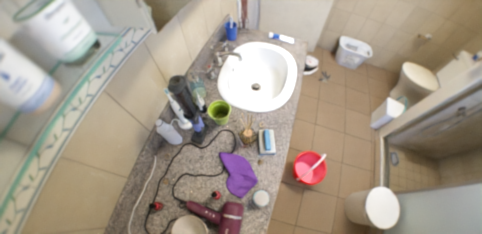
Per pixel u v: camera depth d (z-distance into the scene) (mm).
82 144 367
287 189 1445
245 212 614
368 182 1456
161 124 569
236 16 1171
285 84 847
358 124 1713
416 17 1375
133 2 273
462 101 838
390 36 1674
